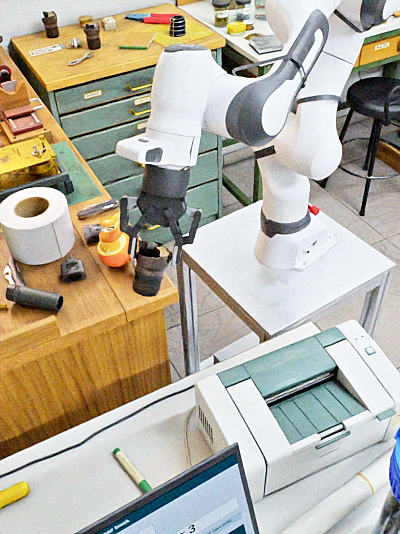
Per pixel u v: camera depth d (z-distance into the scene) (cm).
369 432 102.9
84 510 102.8
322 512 96.2
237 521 89.1
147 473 107.4
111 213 140.3
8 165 139.0
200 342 224.9
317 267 145.4
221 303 239.7
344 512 97.1
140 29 222.1
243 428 96.5
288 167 125.3
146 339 128.2
